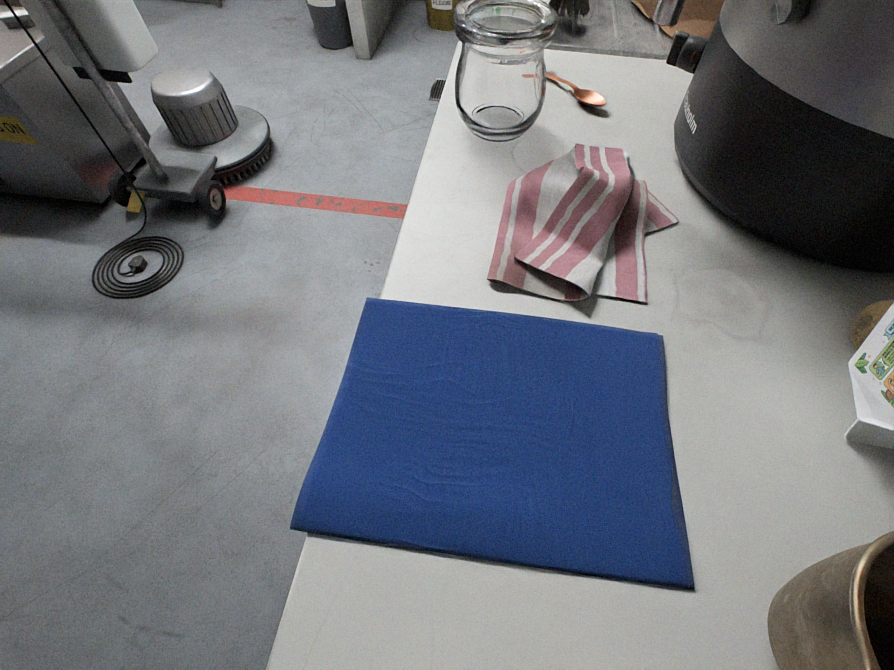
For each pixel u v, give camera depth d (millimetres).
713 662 190
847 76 238
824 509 226
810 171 276
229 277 1464
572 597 202
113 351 1299
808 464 239
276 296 1427
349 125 1954
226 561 1010
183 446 1151
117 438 1158
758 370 270
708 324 288
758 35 271
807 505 227
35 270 1457
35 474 1102
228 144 1675
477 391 254
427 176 362
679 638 194
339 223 1617
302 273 1483
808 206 289
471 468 230
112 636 928
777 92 269
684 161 358
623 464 232
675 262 317
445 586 202
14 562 996
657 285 305
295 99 2055
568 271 294
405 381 256
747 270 315
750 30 277
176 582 984
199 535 1038
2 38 1316
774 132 280
